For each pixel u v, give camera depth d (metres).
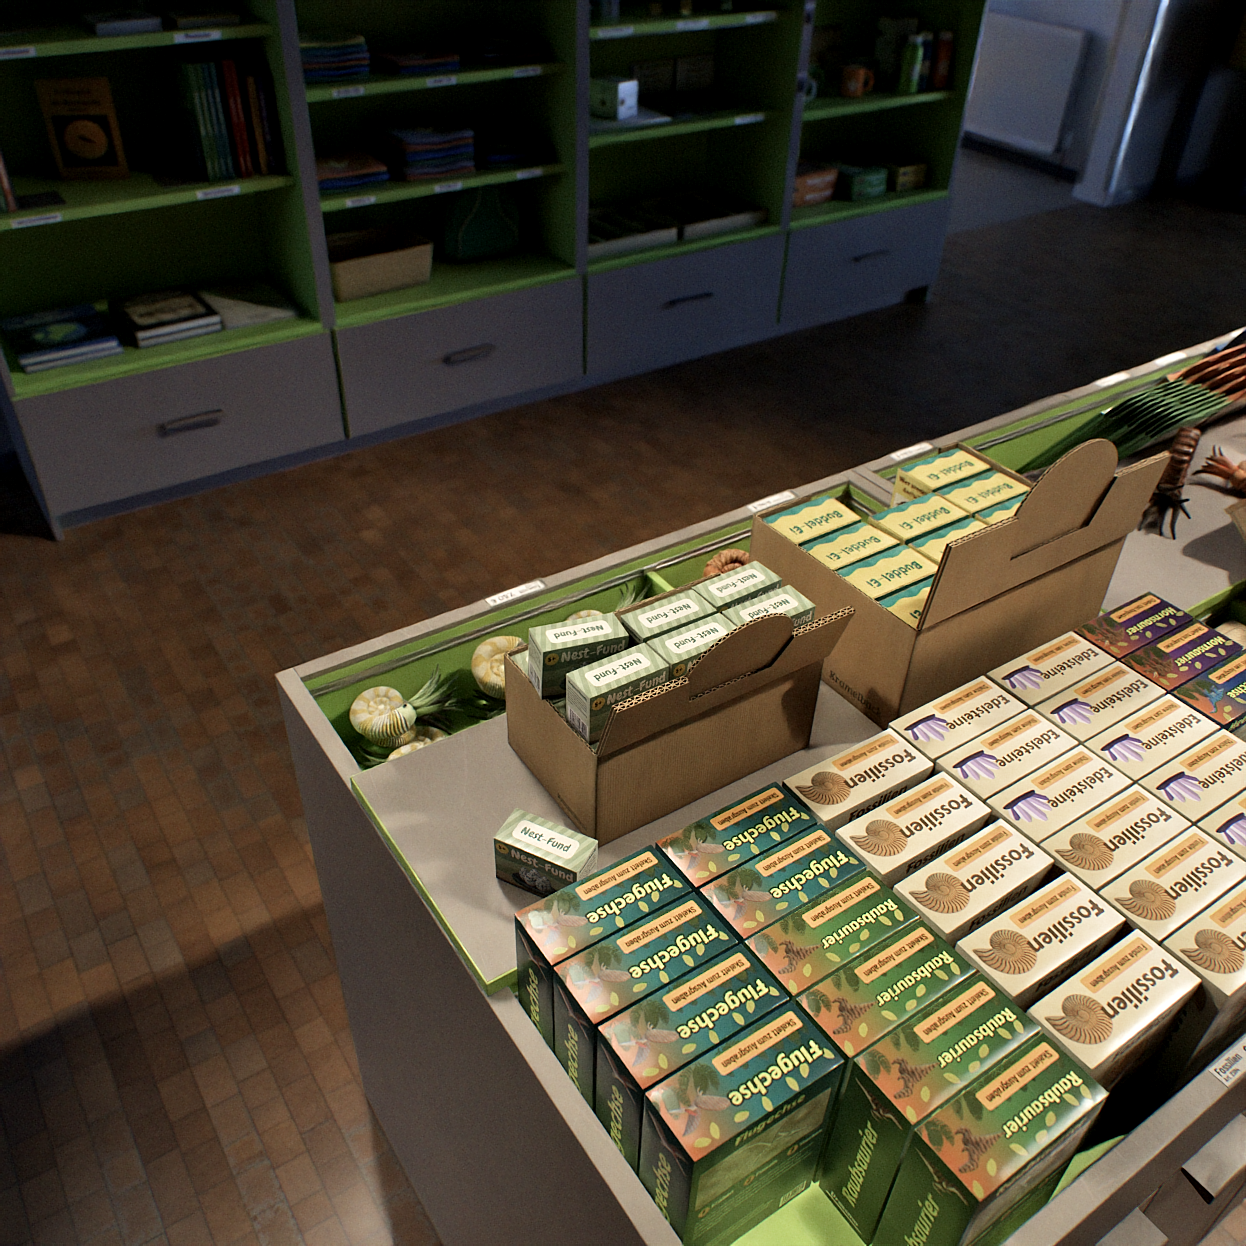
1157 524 1.504
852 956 0.846
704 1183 0.750
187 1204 1.655
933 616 1.062
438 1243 1.621
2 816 2.251
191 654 2.671
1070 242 5.206
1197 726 1.062
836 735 1.159
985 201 5.678
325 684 1.263
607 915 0.872
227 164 2.859
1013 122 6.049
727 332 4.004
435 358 3.383
